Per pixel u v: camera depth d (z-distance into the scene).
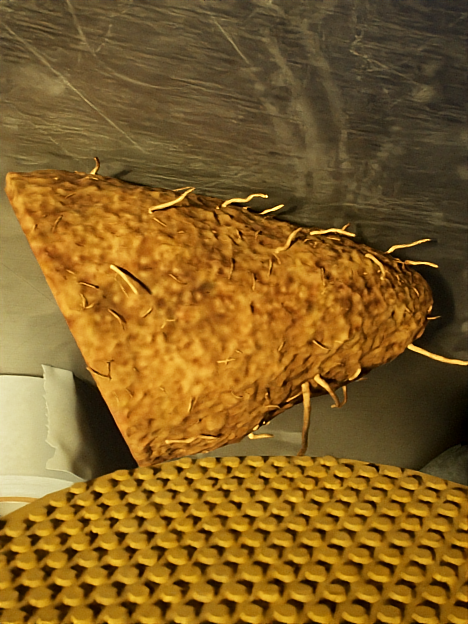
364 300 0.249
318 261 0.245
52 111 0.234
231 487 0.133
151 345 0.215
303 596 0.105
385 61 0.241
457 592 0.106
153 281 0.218
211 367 0.223
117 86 0.232
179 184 0.259
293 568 0.110
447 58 0.244
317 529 0.121
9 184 0.223
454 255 0.302
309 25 0.229
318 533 0.119
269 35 0.229
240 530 0.121
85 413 0.303
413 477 0.136
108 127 0.241
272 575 0.110
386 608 0.102
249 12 0.224
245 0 0.222
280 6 0.224
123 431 0.217
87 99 0.234
